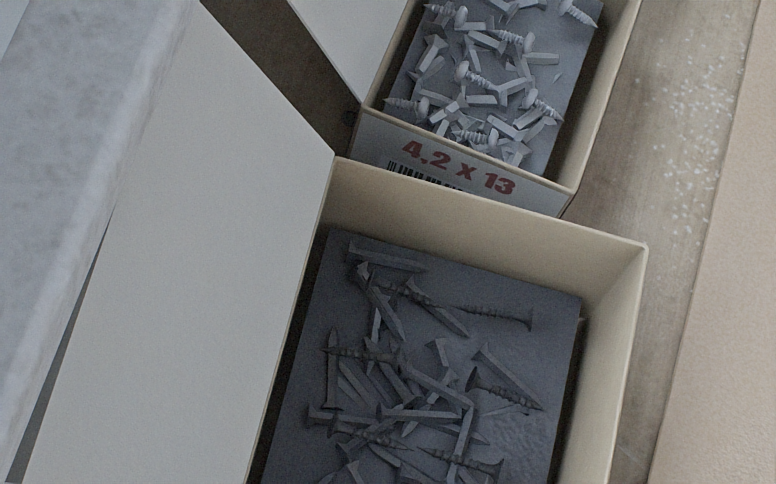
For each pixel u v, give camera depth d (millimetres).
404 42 497
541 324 441
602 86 464
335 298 434
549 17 490
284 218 383
